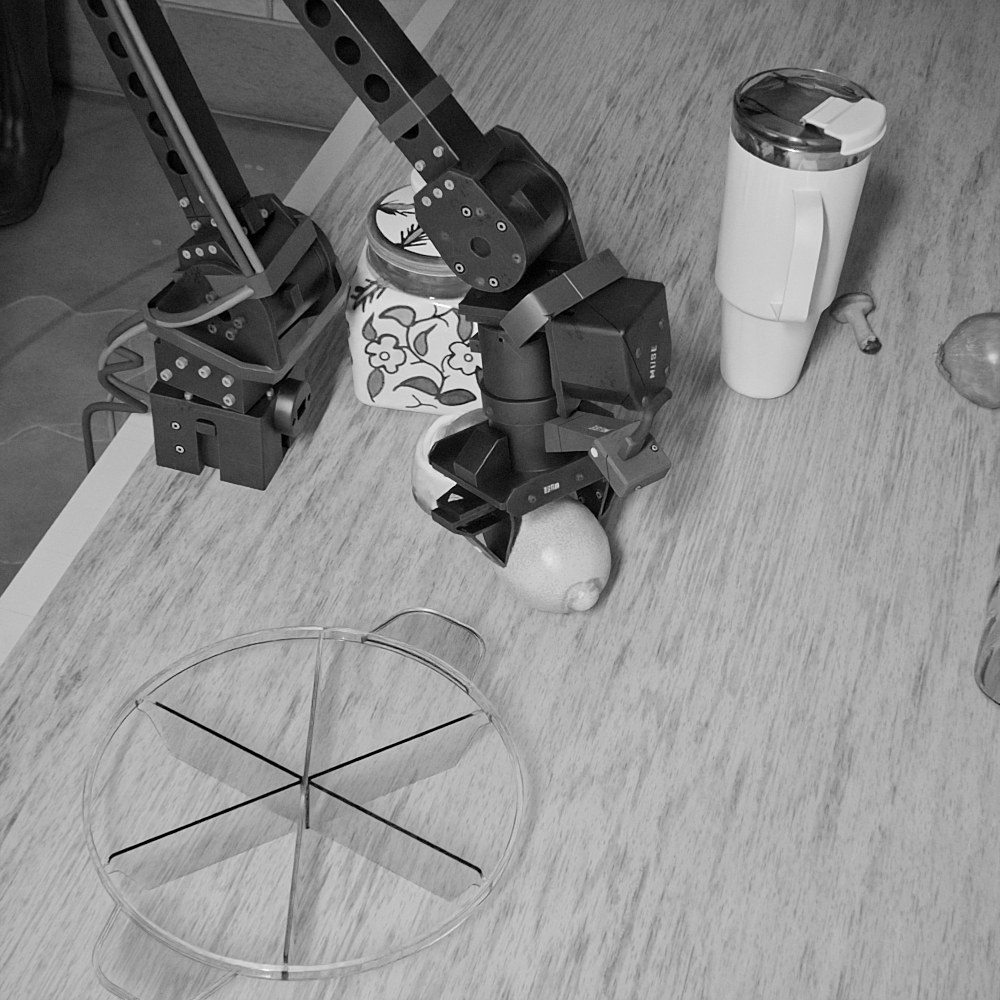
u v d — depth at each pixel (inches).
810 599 49.78
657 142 66.83
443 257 43.75
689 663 47.81
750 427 55.06
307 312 50.77
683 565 50.51
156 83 44.17
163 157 47.05
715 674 47.57
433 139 42.57
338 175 64.14
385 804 43.91
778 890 42.64
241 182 47.86
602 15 73.80
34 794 43.61
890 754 45.86
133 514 50.91
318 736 45.36
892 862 43.40
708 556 50.83
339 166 64.79
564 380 44.17
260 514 51.17
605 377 43.52
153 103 44.31
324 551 50.21
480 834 43.40
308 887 42.04
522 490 45.09
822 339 58.50
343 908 41.67
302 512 51.32
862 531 51.90
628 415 55.19
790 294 50.50
